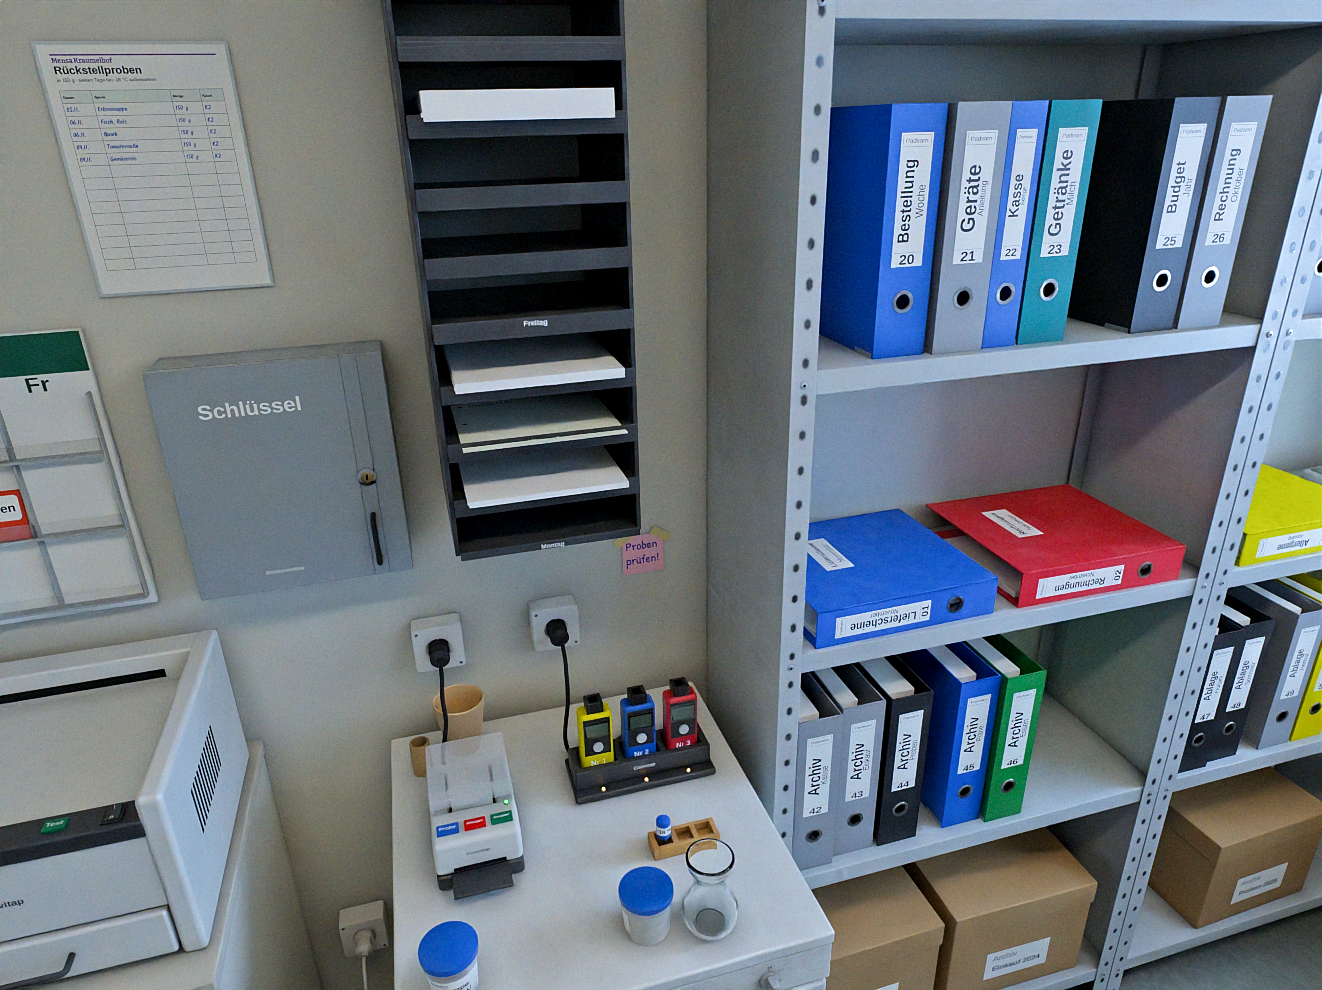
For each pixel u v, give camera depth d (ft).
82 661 4.063
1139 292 4.081
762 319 3.861
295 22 3.597
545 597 4.949
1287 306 4.272
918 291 3.767
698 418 4.799
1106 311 4.275
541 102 3.064
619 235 3.540
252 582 4.128
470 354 3.800
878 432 5.169
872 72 4.353
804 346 3.607
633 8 3.937
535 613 4.812
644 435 4.745
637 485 3.787
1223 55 4.400
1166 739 5.297
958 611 4.476
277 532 4.072
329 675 4.750
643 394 4.654
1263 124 3.914
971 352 3.900
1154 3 3.486
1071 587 4.638
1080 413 5.551
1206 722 5.423
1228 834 6.120
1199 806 6.374
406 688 4.915
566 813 4.324
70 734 3.812
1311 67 3.995
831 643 4.297
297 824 5.048
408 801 4.429
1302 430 6.181
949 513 5.215
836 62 4.284
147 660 4.105
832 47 3.183
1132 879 5.763
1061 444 5.602
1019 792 5.184
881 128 3.521
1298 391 6.025
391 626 4.745
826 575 4.538
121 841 3.230
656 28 3.995
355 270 4.018
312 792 4.996
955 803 5.114
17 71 3.401
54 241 3.645
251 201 3.784
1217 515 4.687
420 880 3.958
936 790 5.167
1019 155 3.648
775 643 4.231
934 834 5.120
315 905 5.299
